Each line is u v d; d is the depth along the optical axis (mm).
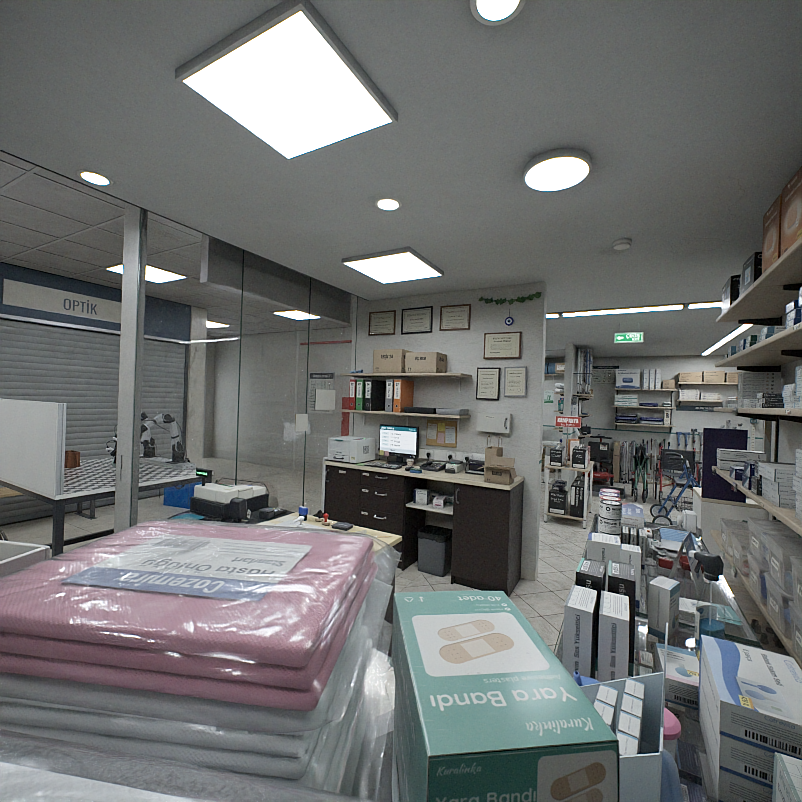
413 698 174
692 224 2319
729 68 1251
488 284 3637
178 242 3624
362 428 4406
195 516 2545
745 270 2296
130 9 1121
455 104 1441
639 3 1058
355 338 4474
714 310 4321
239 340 9209
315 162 1827
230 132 1636
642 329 5515
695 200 2050
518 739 150
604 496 1545
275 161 1829
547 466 5207
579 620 880
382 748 655
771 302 2317
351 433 4478
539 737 151
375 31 1164
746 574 2122
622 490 7131
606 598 933
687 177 1848
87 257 4121
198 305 6227
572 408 7168
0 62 1320
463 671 187
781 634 1563
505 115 1488
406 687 194
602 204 2122
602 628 863
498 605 249
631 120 1492
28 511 4661
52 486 2407
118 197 2221
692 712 1620
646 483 6610
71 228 3386
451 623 227
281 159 1812
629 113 1457
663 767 839
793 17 1082
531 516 3513
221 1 1090
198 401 6406
